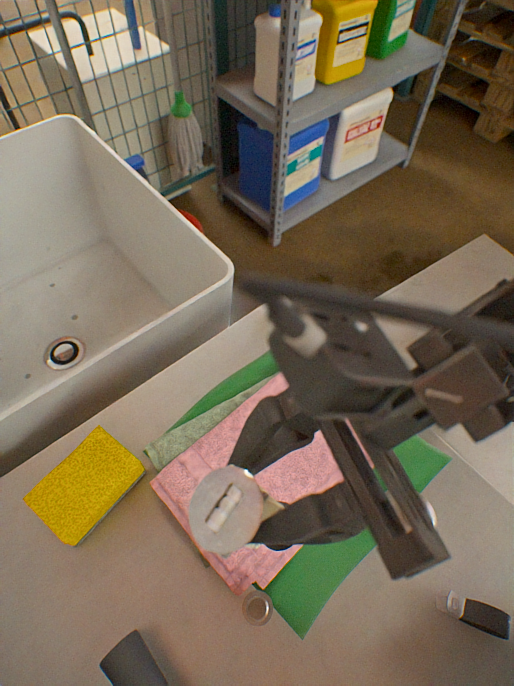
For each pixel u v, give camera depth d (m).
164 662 0.409
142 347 0.621
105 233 1.100
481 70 2.152
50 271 1.056
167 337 0.647
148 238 0.886
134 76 1.494
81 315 0.988
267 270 1.797
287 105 1.356
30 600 0.434
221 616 0.429
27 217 0.954
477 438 0.209
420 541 0.195
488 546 0.467
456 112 2.449
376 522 0.215
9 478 0.497
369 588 0.444
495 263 0.873
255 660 0.411
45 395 0.549
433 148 2.265
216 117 1.667
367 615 0.432
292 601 0.436
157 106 1.556
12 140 0.838
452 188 2.096
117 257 1.084
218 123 1.729
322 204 1.897
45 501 0.448
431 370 0.211
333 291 0.117
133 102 1.554
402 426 0.229
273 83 1.417
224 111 1.737
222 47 1.543
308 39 1.360
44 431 0.607
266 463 0.293
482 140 2.310
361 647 0.418
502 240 1.913
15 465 0.620
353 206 2.015
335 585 0.444
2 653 0.411
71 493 0.452
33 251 1.014
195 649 0.415
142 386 0.562
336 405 0.168
